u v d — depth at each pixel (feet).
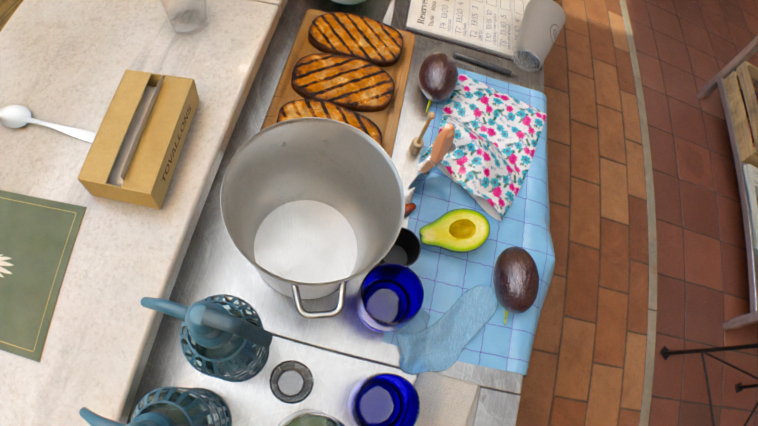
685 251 5.336
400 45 2.712
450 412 1.978
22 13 2.429
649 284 5.155
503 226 2.390
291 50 2.749
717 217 5.557
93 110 2.149
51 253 1.858
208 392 1.950
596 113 6.199
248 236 2.198
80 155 2.051
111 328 1.751
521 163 2.543
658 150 5.969
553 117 6.122
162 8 2.418
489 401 2.045
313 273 2.282
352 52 2.677
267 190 2.212
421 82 2.603
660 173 5.812
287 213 2.403
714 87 6.055
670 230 5.457
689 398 4.546
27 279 1.810
